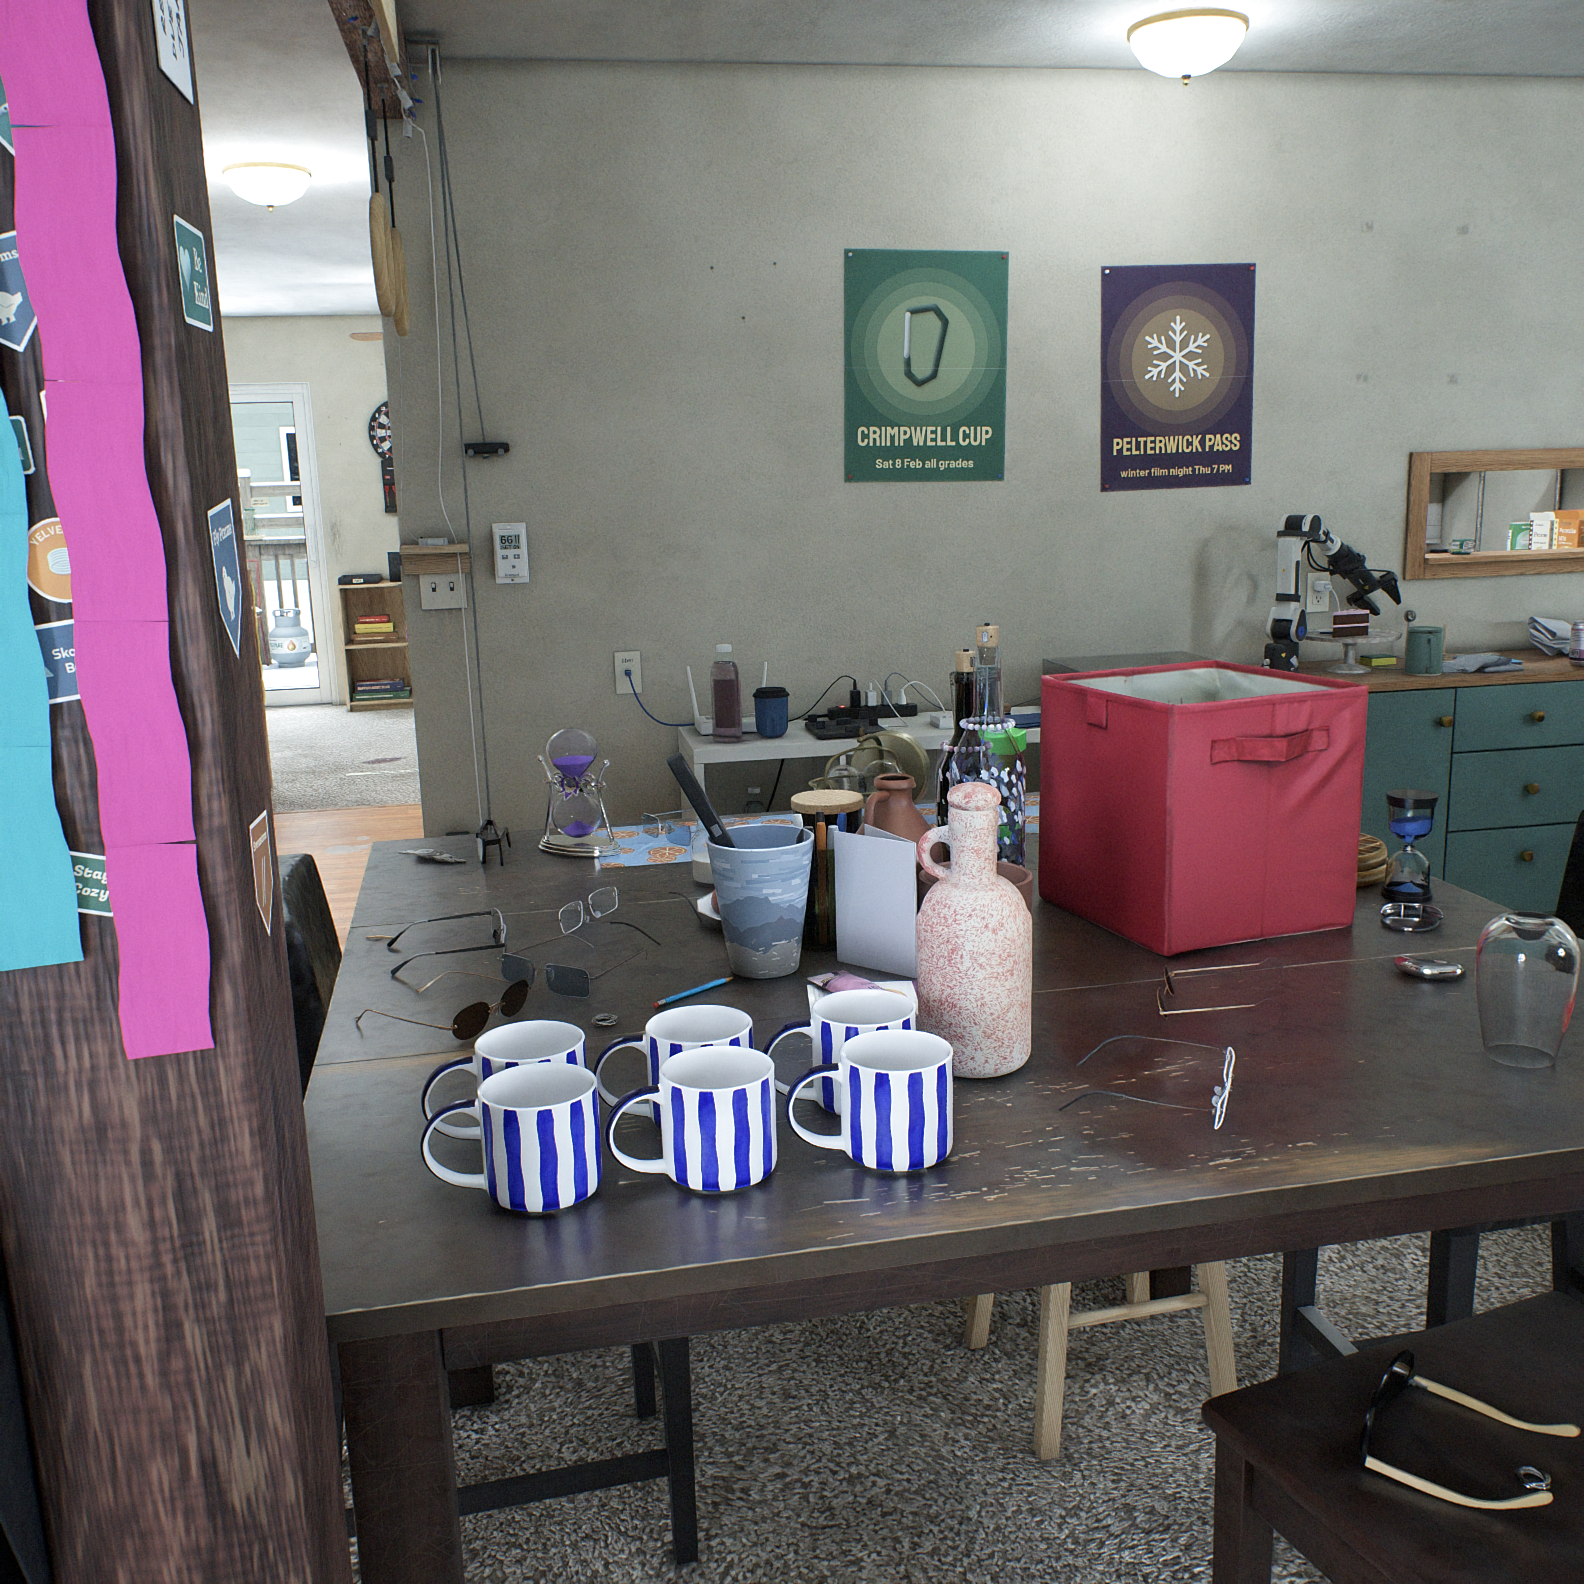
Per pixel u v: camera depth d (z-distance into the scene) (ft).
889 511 13.480
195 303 2.578
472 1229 3.647
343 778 24.503
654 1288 3.442
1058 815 6.014
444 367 12.561
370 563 31.951
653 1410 7.758
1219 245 13.523
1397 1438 4.270
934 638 13.795
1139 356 13.594
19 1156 2.624
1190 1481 7.157
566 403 12.794
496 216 12.394
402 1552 3.627
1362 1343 7.283
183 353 2.464
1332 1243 4.072
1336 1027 4.763
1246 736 5.383
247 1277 2.743
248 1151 2.696
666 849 7.223
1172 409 13.750
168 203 2.426
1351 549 13.944
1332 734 5.532
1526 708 13.361
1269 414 13.931
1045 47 12.270
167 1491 2.800
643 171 12.526
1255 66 13.069
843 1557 6.726
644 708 13.162
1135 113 13.151
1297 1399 4.448
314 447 31.277
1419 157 13.687
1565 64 13.311
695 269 12.759
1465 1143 3.946
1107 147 13.167
